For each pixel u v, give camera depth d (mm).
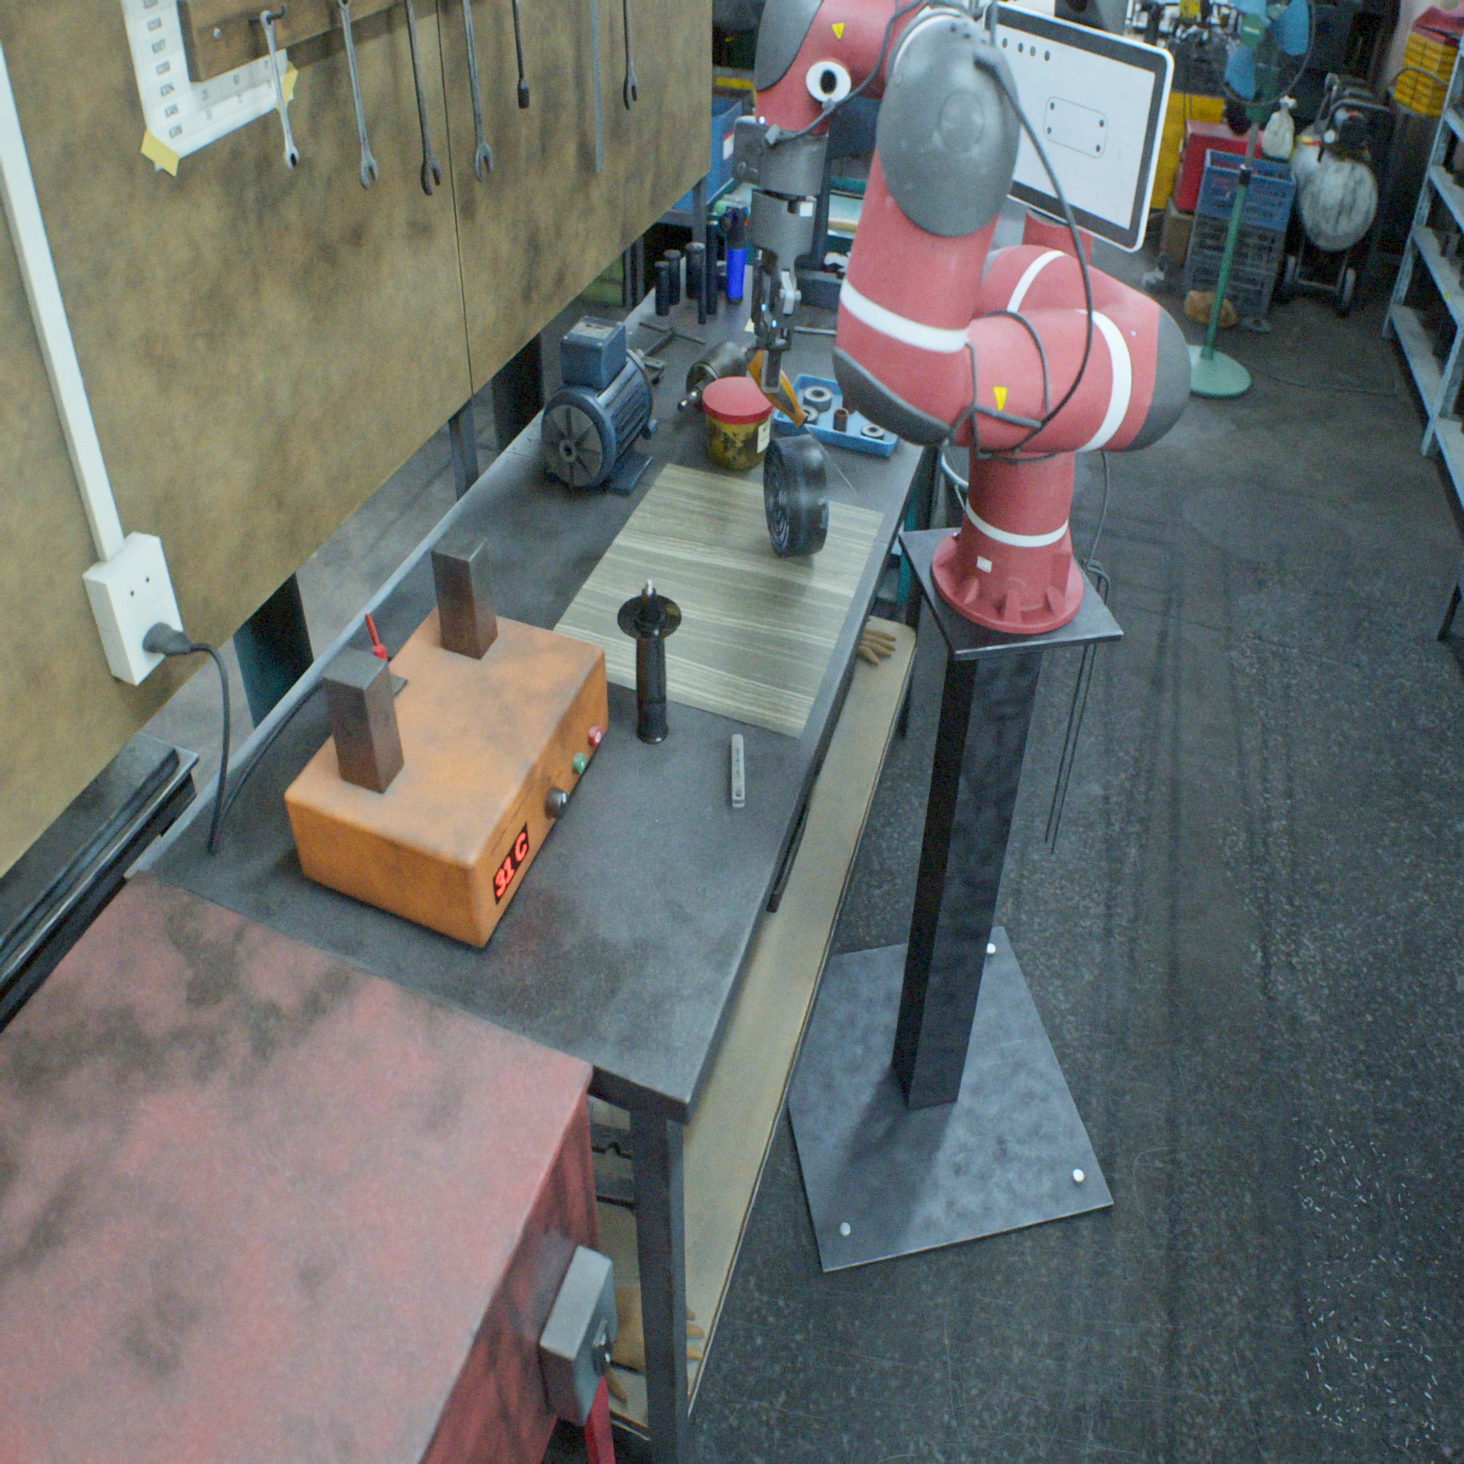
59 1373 676
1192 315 4526
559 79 1658
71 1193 765
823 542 1456
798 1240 1767
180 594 1088
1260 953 2197
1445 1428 1550
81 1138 796
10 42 789
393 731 1009
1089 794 2514
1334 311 4703
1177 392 1054
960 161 727
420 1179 790
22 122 814
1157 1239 1773
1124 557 3221
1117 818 2461
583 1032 965
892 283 775
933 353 795
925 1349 1647
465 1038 877
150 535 1034
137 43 907
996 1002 2089
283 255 1146
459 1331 715
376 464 1383
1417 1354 1630
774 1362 1630
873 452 1708
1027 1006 2083
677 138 2161
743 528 1548
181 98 968
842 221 2526
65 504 928
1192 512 3419
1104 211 1132
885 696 2338
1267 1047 2038
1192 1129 1916
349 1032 876
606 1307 905
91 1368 680
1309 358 4320
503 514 1563
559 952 1026
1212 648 2920
